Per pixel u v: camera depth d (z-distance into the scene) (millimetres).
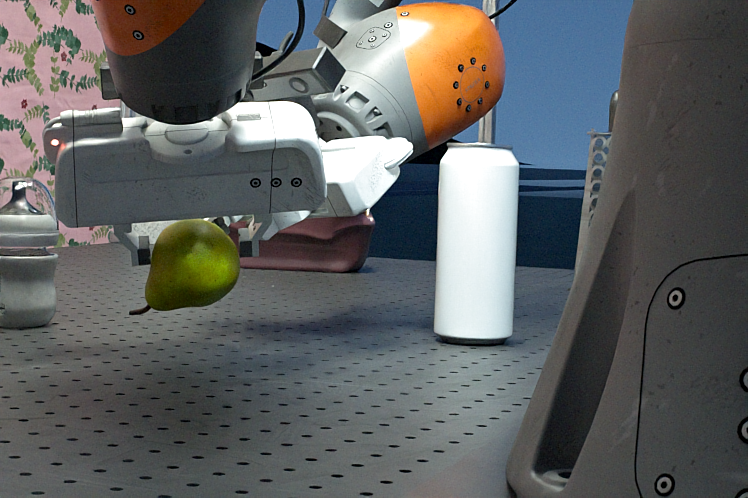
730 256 396
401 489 613
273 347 1053
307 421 764
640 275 423
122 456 657
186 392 842
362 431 741
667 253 414
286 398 835
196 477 621
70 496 575
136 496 581
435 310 1118
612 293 446
